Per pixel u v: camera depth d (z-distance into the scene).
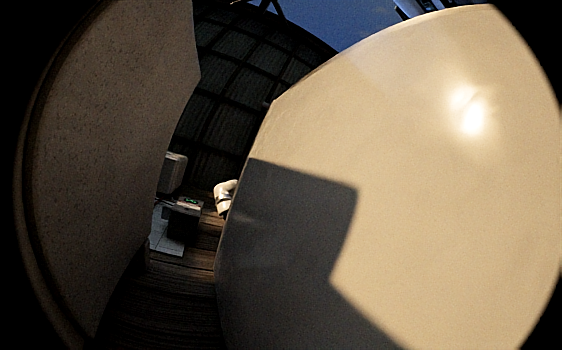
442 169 0.051
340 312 0.070
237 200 0.361
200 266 0.478
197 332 0.229
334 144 0.121
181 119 1.554
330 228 0.100
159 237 0.494
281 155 0.209
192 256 0.509
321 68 0.193
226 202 0.612
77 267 0.051
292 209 0.146
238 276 0.220
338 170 0.110
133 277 0.264
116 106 0.087
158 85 0.150
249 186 0.302
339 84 0.139
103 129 0.082
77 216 0.063
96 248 0.095
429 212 0.052
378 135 0.086
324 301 0.082
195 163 1.725
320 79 0.183
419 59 0.062
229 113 1.836
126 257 0.187
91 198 0.087
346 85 0.128
